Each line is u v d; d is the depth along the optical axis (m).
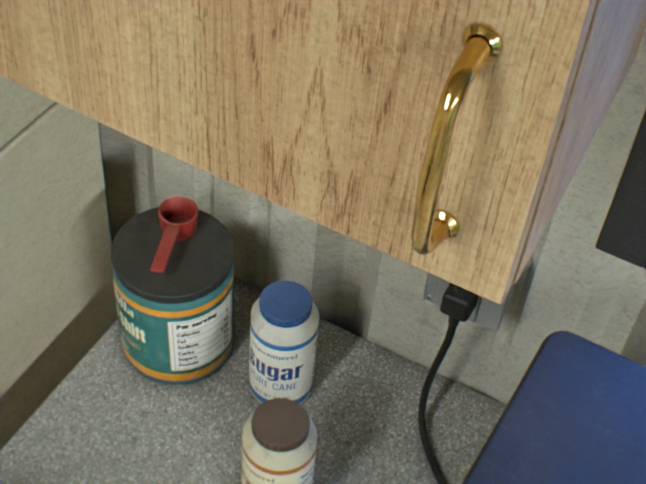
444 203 0.564
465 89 0.470
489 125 0.516
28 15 0.641
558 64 0.475
